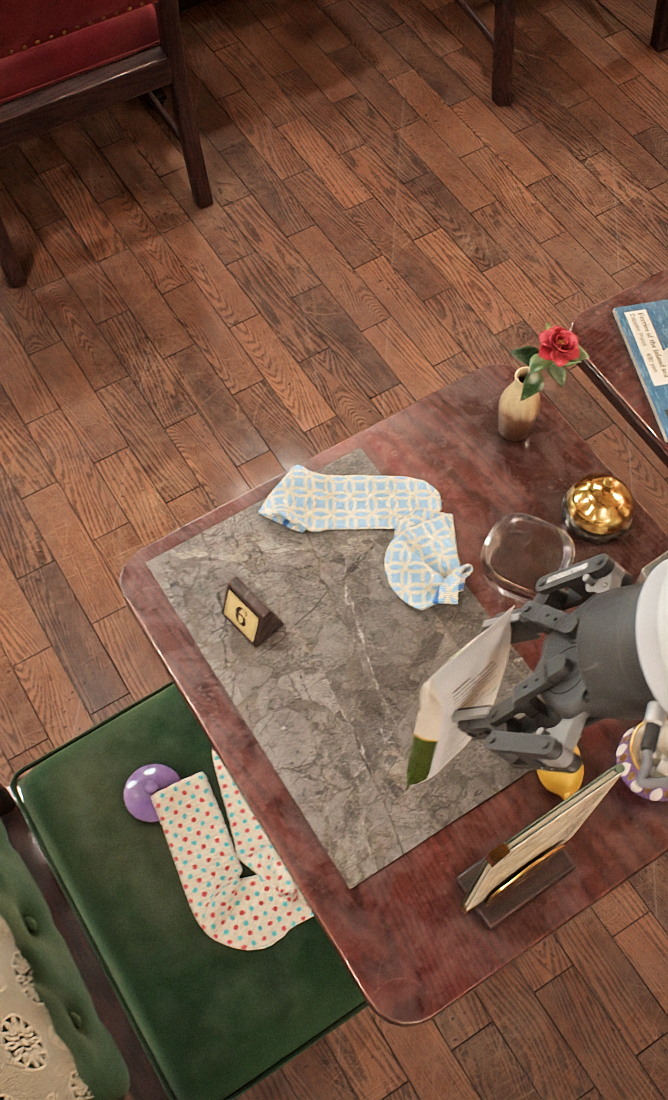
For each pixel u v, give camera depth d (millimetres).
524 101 2557
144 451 2102
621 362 1407
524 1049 1621
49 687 1878
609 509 1250
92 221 2374
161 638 1225
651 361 1399
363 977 1062
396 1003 1051
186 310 2262
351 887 1098
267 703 1188
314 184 2429
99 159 2461
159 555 1271
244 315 2257
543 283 2302
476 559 1274
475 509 1305
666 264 2328
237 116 2527
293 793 1142
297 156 2469
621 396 1383
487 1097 1591
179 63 2129
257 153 2473
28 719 1851
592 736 1176
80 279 2299
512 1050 1620
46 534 2016
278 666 1208
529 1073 1606
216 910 1294
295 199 2408
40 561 1990
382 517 1292
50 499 2051
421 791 1144
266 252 2336
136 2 1969
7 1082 907
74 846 1355
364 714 1183
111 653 1908
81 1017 1138
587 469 1332
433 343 2227
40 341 2222
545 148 2486
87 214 2384
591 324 1435
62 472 2078
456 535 1288
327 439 2117
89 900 1334
